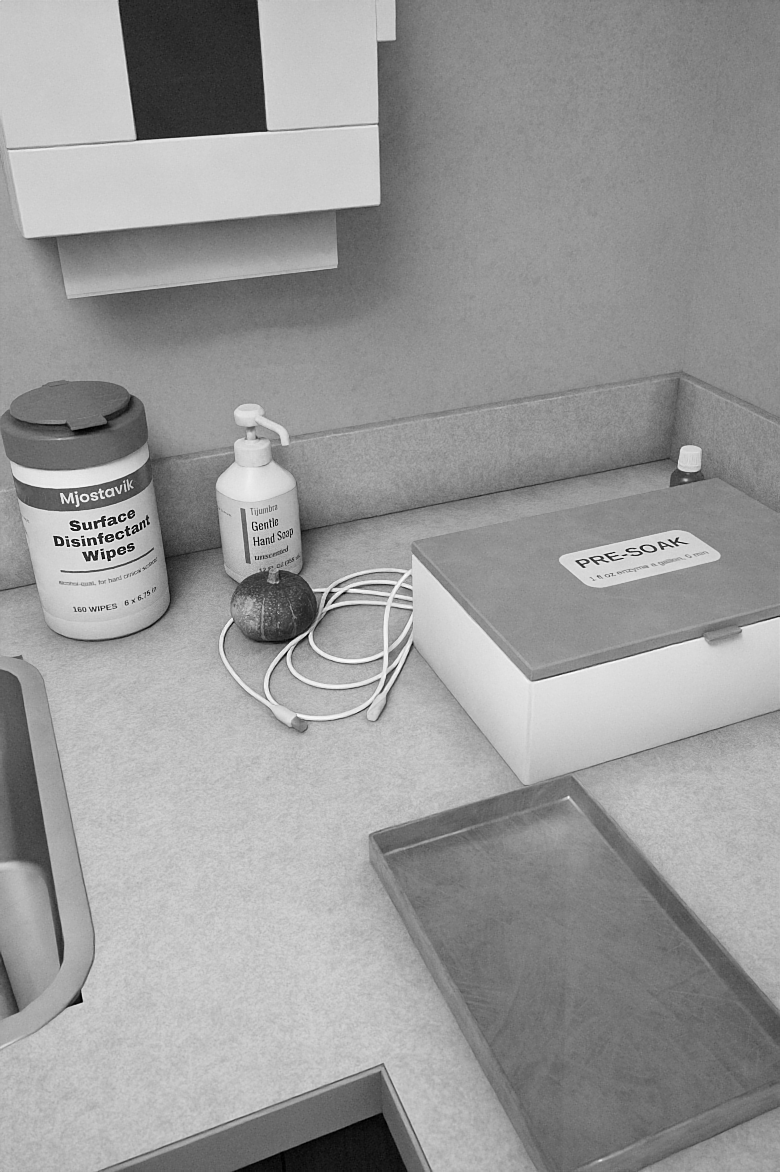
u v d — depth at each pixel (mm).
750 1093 497
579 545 820
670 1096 517
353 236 969
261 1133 523
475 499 1132
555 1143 498
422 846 672
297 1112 527
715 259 1096
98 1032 559
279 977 588
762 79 982
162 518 1007
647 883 633
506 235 1027
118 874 660
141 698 825
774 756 746
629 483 1159
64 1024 564
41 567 873
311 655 873
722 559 795
